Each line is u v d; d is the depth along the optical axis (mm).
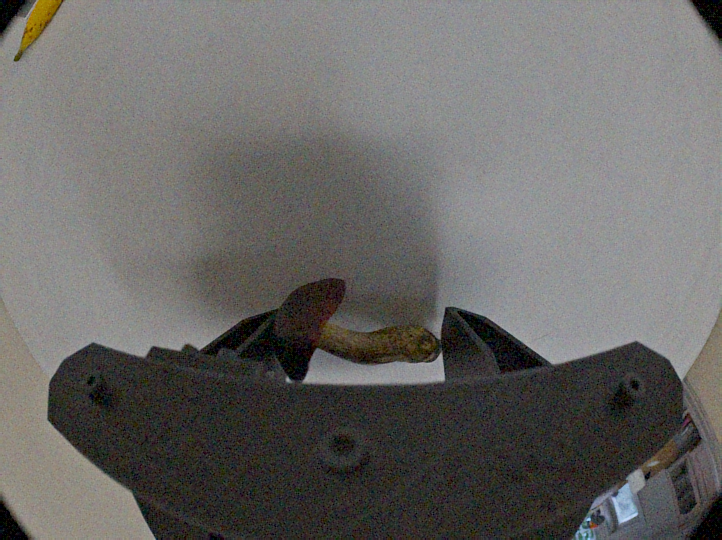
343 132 74
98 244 87
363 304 103
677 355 185
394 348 90
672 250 94
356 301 102
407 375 124
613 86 56
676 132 56
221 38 56
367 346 86
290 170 79
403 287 100
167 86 61
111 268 93
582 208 84
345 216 87
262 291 100
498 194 83
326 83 67
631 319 120
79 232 83
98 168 71
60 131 56
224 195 82
